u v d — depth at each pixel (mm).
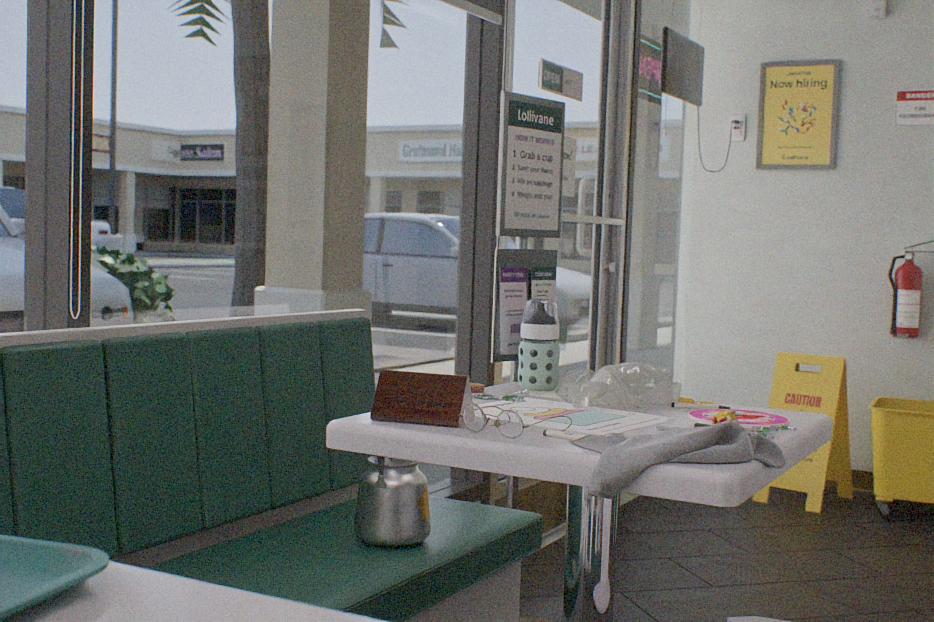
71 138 1886
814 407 4432
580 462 1351
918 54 4562
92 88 1919
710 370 5042
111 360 1868
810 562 3639
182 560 1921
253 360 2184
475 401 1764
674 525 4060
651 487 1308
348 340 2466
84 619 729
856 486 4745
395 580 1869
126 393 1890
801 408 4463
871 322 4694
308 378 2334
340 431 1523
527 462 1386
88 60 1908
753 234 4922
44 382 1743
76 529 1780
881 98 4639
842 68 4710
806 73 4774
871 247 4682
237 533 2214
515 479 2835
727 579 3423
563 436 1457
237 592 795
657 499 4465
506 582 2338
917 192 4586
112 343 1872
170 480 1967
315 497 2437
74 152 1894
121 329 1912
